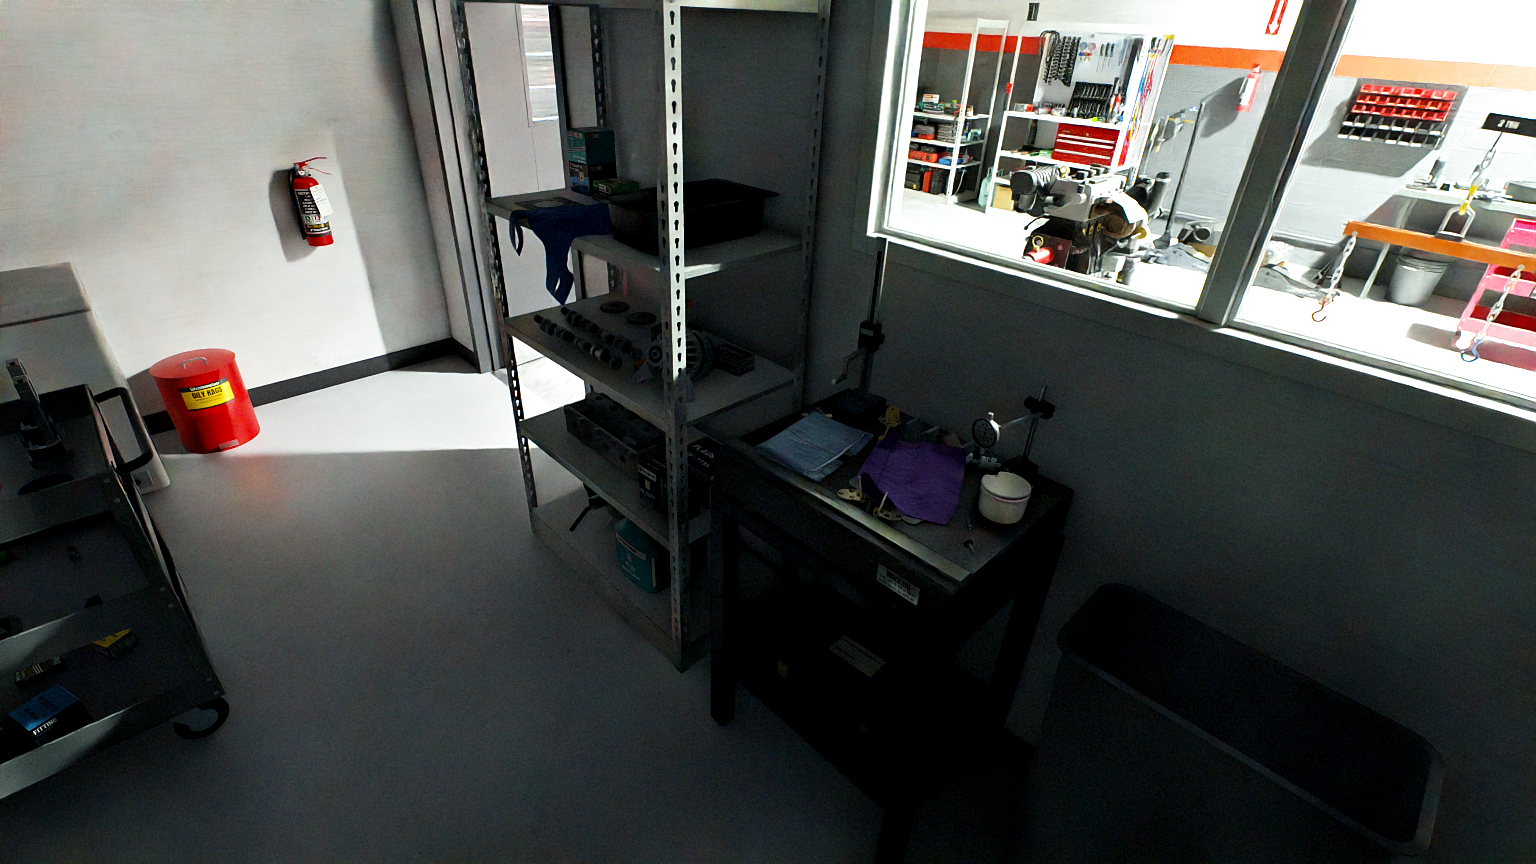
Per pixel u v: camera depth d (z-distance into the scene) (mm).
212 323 3230
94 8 2591
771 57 1743
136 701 1821
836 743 1657
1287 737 1289
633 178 2315
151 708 1742
